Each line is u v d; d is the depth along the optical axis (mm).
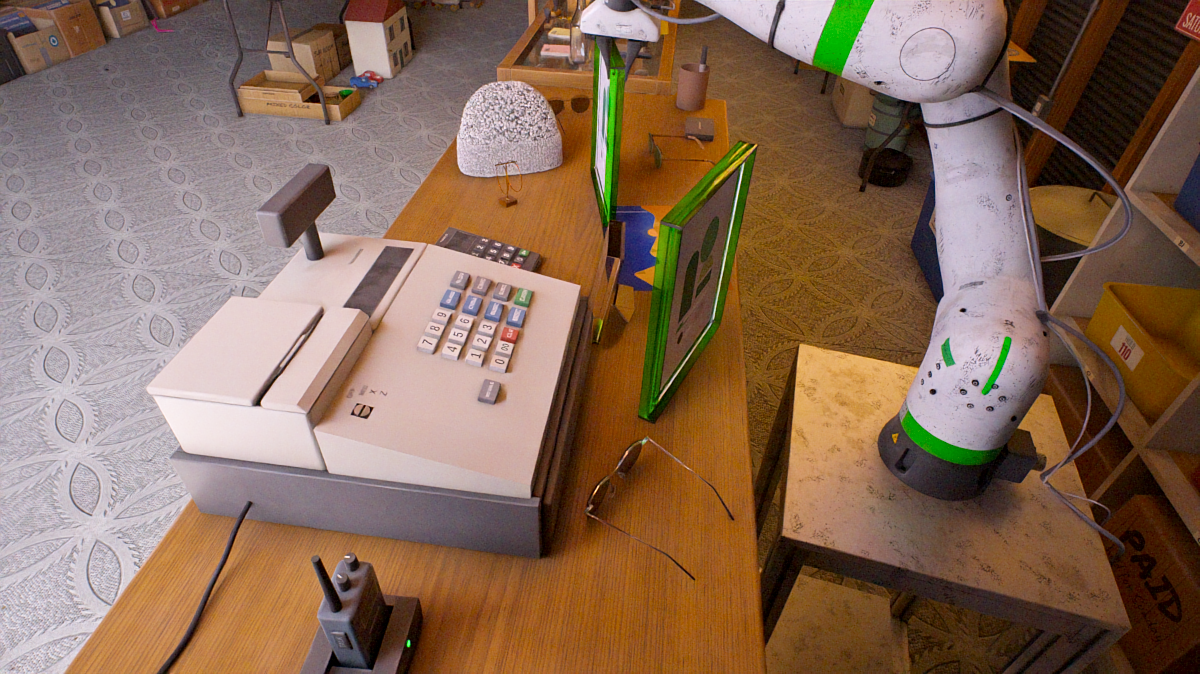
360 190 3260
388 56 4411
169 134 3679
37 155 3421
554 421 734
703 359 977
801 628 1357
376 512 689
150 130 3711
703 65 1707
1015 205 857
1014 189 852
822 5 648
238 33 5165
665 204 1342
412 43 4982
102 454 1946
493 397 701
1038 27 3059
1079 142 2663
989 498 908
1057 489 917
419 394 689
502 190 1363
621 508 768
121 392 2143
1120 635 783
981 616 1658
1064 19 2869
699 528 751
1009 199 852
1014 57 2871
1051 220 1962
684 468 817
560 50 1995
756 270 2840
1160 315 1709
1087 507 903
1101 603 793
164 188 3201
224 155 3503
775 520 1856
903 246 3041
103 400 2112
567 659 632
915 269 2893
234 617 651
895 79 662
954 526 871
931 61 631
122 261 2713
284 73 4064
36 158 3394
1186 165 1525
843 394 1058
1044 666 861
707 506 774
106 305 2487
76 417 2053
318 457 653
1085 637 803
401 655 590
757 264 2877
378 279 813
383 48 4380
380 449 632
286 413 616
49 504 1808
